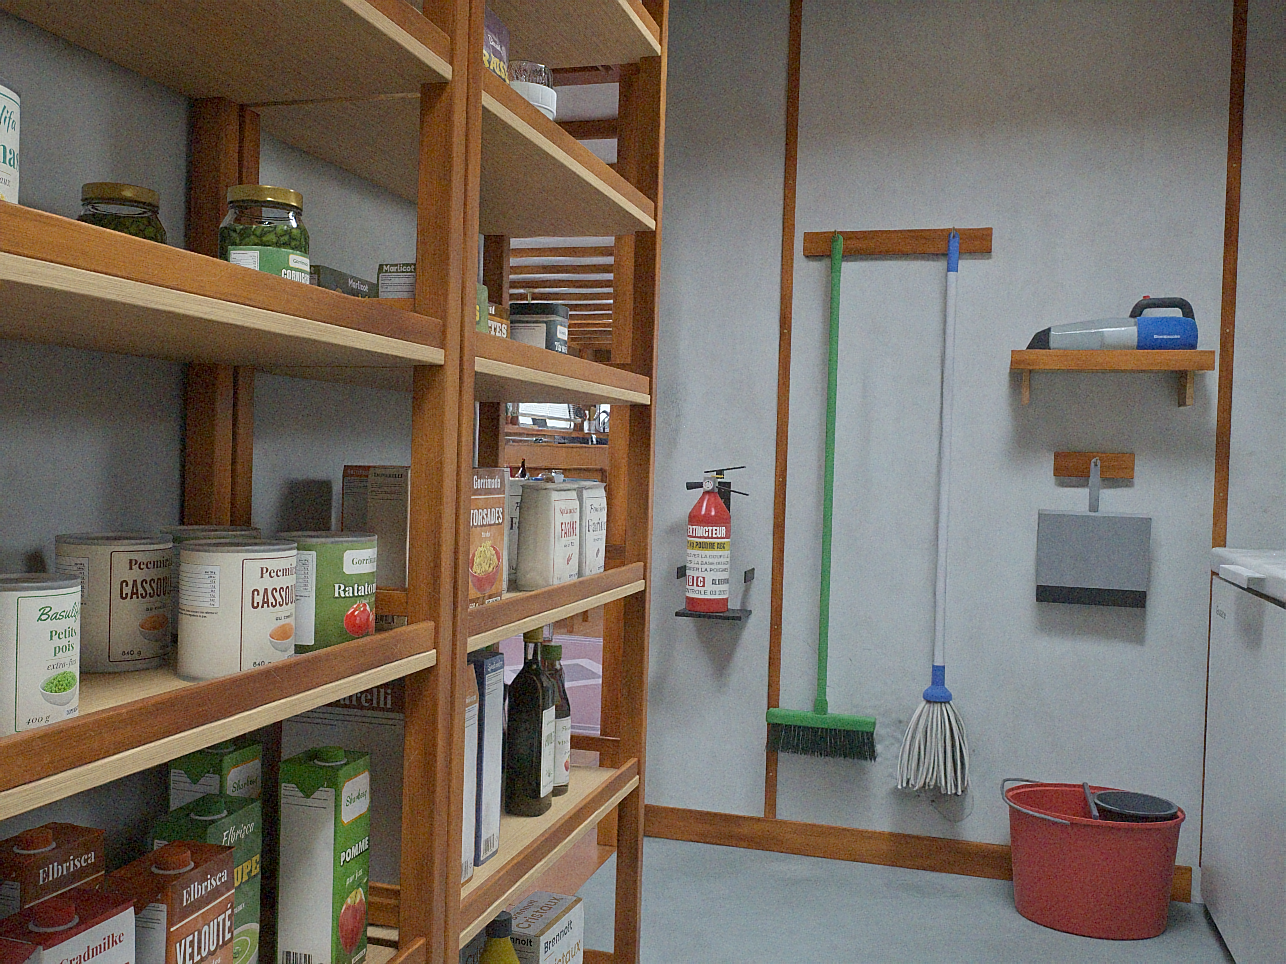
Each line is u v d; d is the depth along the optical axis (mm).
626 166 2976
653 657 3096
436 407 1202
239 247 1033
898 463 2914
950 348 2808
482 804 1504
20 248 672
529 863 1490
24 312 822
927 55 2883
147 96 1233
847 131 2939
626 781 1899
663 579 3086
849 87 2937
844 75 2940
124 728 768
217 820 1067
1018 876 2620
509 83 1551
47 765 705
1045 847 2544
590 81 3207
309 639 1125
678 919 2544
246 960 1117
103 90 1172
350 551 1136
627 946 1971
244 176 1310
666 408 3079
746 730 3029
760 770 3020
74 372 1147
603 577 1745
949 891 2760
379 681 1092
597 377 1685
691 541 2943
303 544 1124
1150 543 2755
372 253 1696
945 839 2882
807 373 2974
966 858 2868
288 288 931
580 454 9531
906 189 2901
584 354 12570
